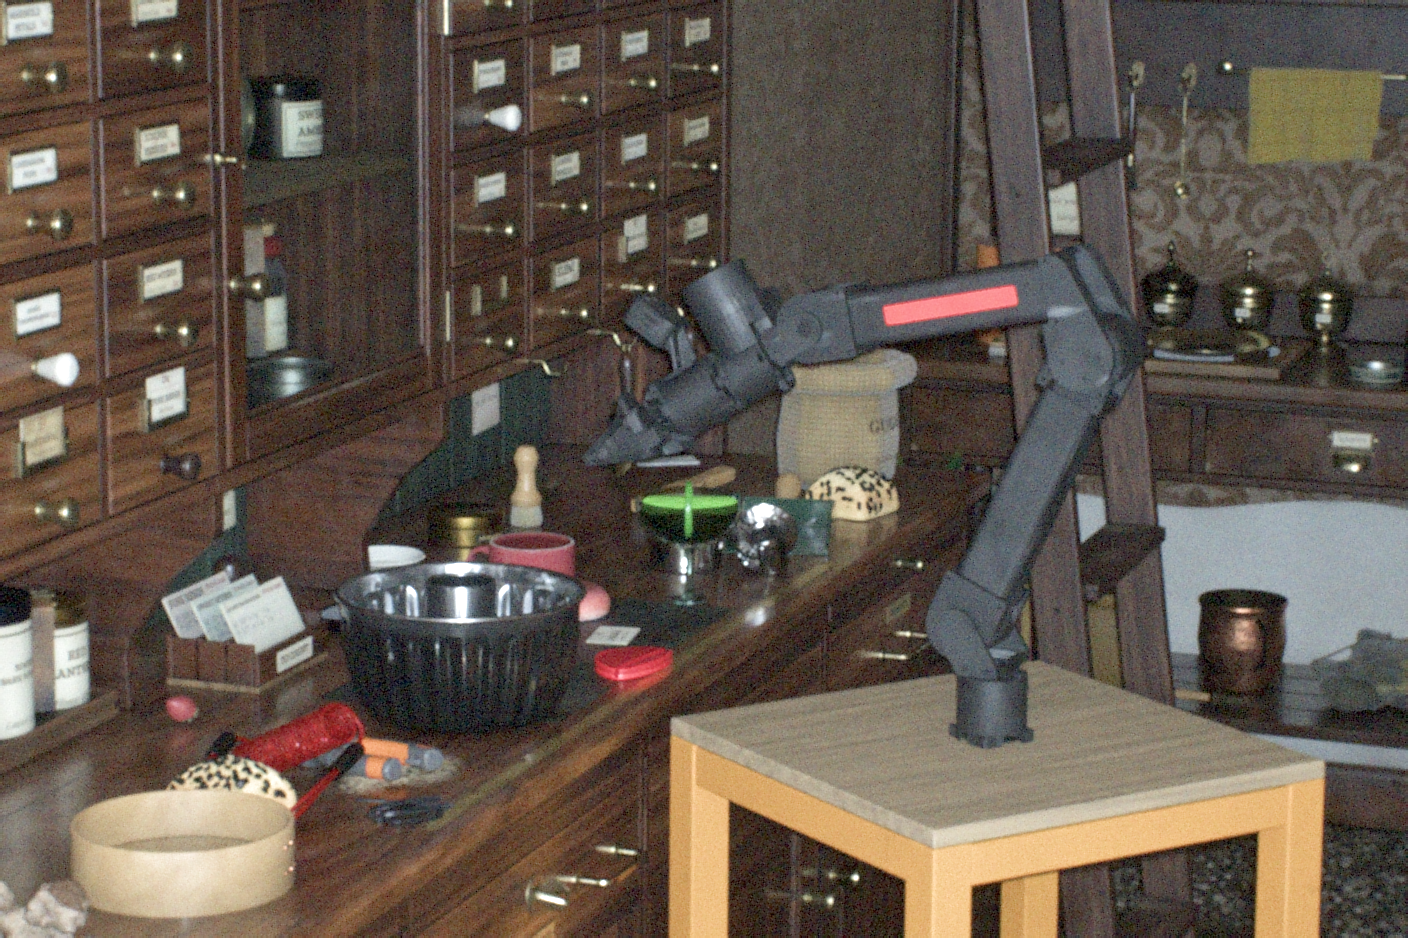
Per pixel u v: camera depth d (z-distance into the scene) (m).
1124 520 4.673
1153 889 4.749
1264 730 5.637
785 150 5.293
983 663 3.135
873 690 3.345
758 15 5.138
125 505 3.005
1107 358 3.038
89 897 2.697
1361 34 5.783
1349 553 5.975
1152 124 5.954
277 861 2.713
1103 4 4.562
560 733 3.167
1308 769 3.125
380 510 3.651
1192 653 6.095
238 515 3.682
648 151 4.076
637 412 3.182
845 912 3.985
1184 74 5.835
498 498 4.132
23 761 3.063
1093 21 4.570
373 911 2.736
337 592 3.189
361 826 2.895
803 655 3.767
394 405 3.493
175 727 3.177
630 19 3.995
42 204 2.845
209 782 2.874
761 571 3.758
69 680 3.146
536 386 4.397
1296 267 5.917
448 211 3.573
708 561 3.773
